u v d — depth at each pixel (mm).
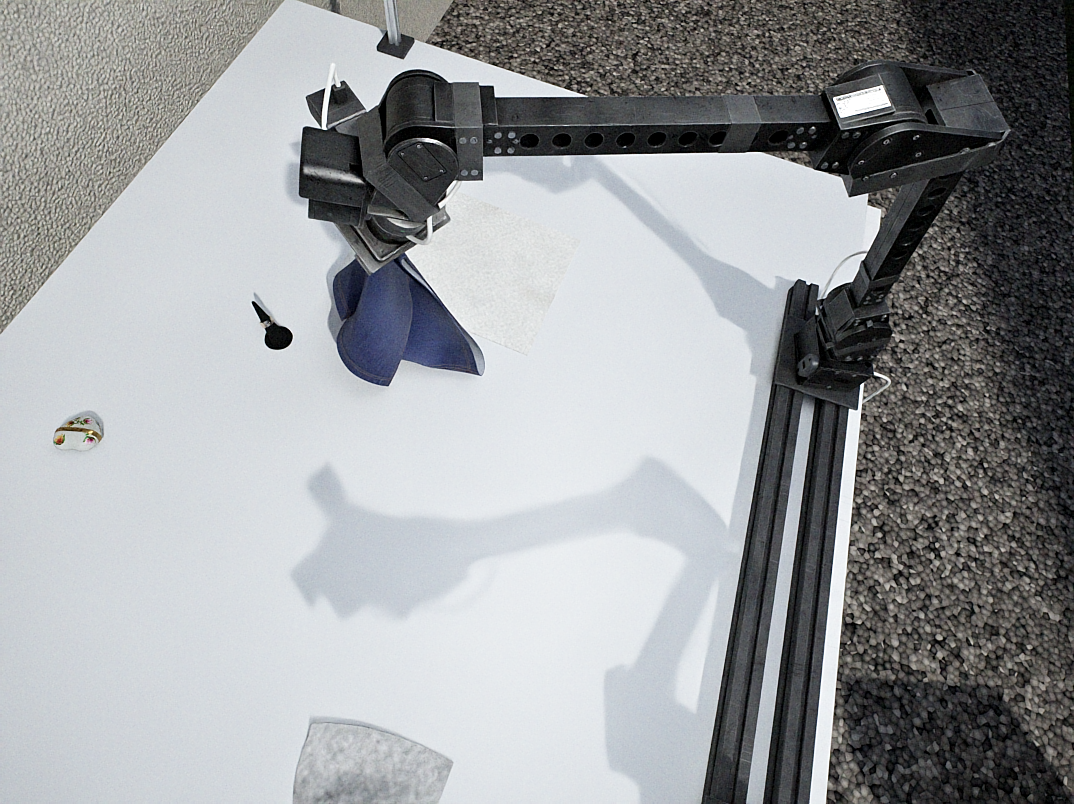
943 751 1501
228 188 1090
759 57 2532
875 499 1759
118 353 940
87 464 866
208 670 777
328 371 964
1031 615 1667
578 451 954
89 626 784
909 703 1538
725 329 1080
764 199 1220
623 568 886
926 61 2637
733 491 954
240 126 1152
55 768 720
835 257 1177
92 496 849
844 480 986
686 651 848
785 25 2639
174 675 771
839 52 2601
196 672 775
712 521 930
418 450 926
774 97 521
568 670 821
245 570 830
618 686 820
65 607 790
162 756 735
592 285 1088
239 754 744
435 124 457
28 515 831
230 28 1357
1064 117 2574
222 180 1096
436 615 832
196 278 1008
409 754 758
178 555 829
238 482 878
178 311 980
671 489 944
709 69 2467
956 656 1599
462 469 921
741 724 787
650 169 1221
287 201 1092
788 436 959
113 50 1105
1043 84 2653
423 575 852
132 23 1123
